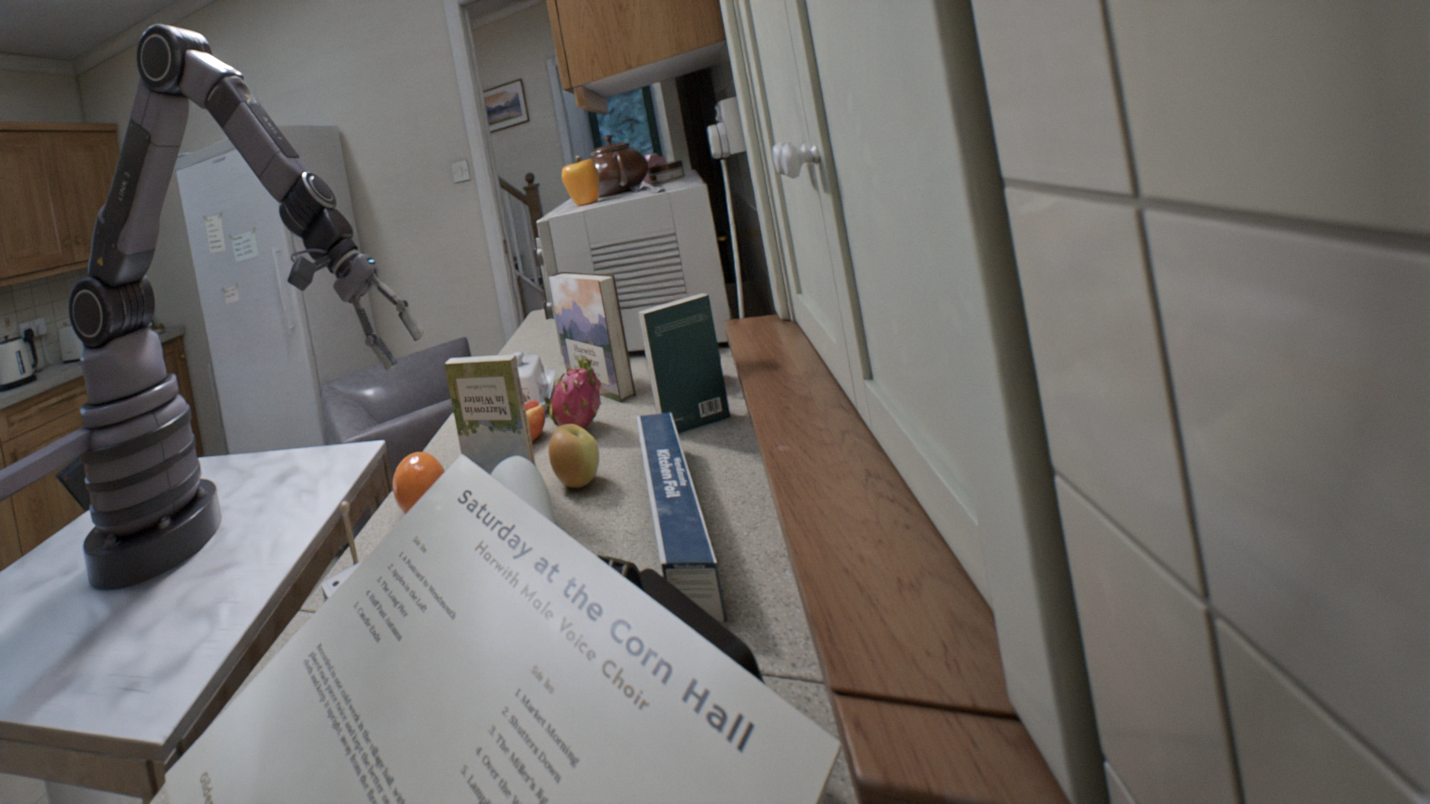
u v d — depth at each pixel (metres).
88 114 3.991
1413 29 0.103
